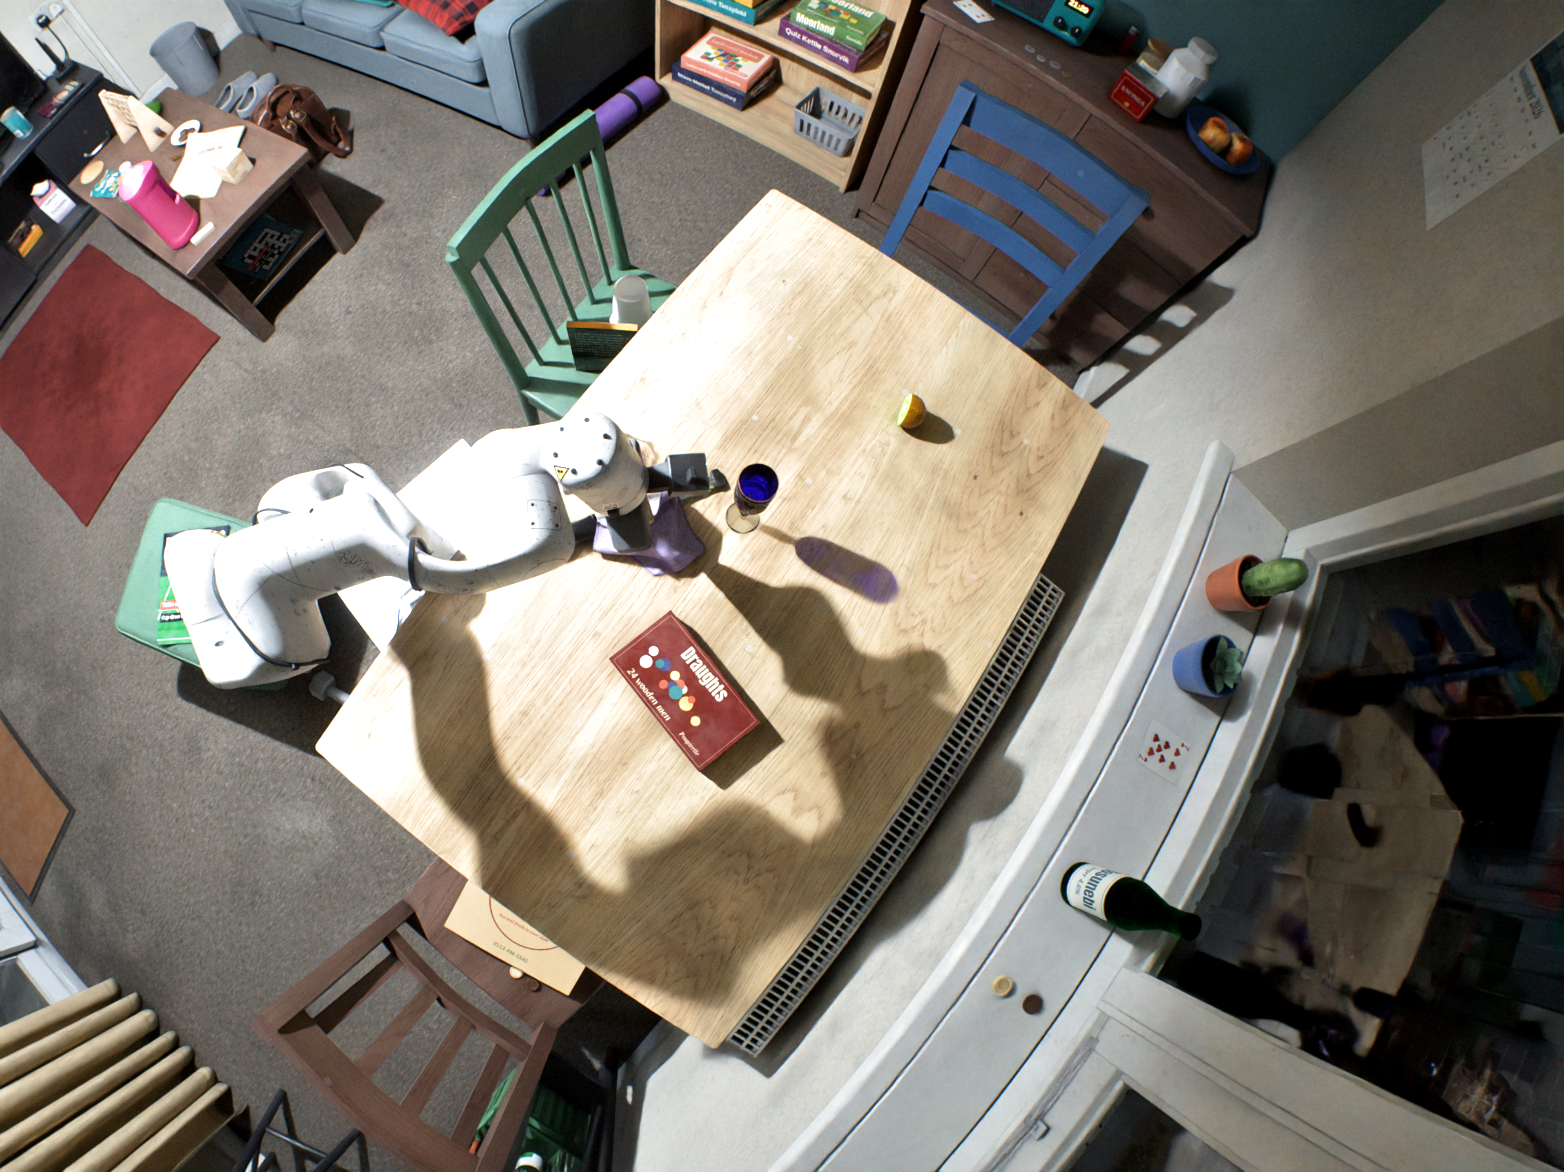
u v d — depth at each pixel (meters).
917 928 0.887
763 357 0.997
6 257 1.649
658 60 1.805
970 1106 0.660
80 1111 1.099
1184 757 0.726
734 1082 1.008
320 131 1.825
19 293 1.789
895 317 1.014
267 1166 1.372
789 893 0.879
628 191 1.905
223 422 1.779
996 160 1.369
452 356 1.809
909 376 0.997
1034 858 0.709
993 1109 0.652
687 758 0.907
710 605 0.938
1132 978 0.612
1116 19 1.064
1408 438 0.510
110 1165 0.983
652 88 1.876
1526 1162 0.144
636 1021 1.545
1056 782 0.743
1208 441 0.901
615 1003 1.553
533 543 0.555
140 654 1.669
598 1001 1.553
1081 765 0.726
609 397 0.984
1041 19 1.052
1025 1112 0.605
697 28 1.813
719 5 1.497
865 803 0.899
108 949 1.529
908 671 0.927
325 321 1.830
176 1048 1.489
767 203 1.046
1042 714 0.963
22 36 1.320
